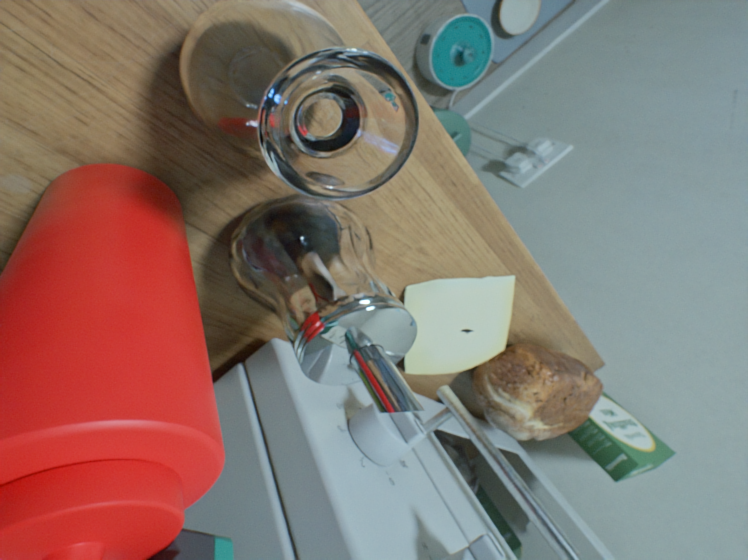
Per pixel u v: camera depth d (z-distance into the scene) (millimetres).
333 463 202
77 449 71
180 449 83
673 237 675
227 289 249
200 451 87
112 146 177
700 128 756
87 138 171
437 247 302
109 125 172
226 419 249
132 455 78
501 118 1090
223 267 238
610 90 930
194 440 84
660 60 898
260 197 220
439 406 426
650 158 778
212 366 286
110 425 72
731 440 502
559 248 780
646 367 594
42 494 67
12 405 71
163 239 142
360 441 232
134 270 115
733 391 527
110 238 124
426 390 439
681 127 778
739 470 485
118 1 149
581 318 684
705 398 538
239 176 208
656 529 496
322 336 151
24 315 91
